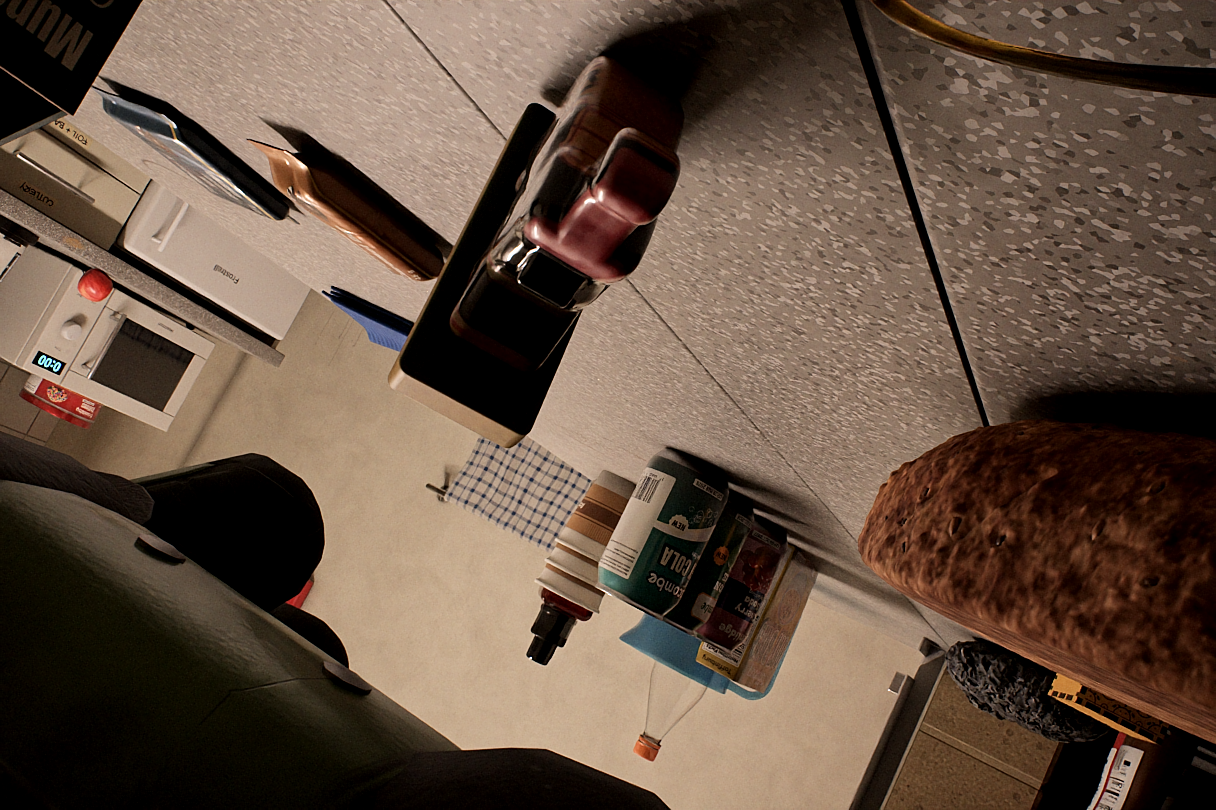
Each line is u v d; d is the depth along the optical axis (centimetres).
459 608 323.0
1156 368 29.7
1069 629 27.7
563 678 305.0
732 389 56.9
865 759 271.1
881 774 136.2
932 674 137.6
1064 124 21.3
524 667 310.1
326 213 53.0
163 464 370.0
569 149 24.2
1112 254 25.1
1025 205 24.9
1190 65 18.0
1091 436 31.8
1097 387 33.0
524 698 307.2
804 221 31.8
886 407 46.1
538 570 317.8
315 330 374.9
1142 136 20.5
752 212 33.0
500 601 319.0
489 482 323.6
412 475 343.1
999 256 27.9
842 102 24.5
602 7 25.7
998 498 32.2
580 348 66.4
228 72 46.5
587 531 128.1
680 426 75.6
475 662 315.9
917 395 42.4
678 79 27.2
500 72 32.3
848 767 271.9
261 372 377.5
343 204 52.8
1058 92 20.5
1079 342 30.6
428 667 320.7
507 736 305.6
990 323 32.3
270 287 297.9
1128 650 26.0
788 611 115.9
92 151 249.7
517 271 25.9
